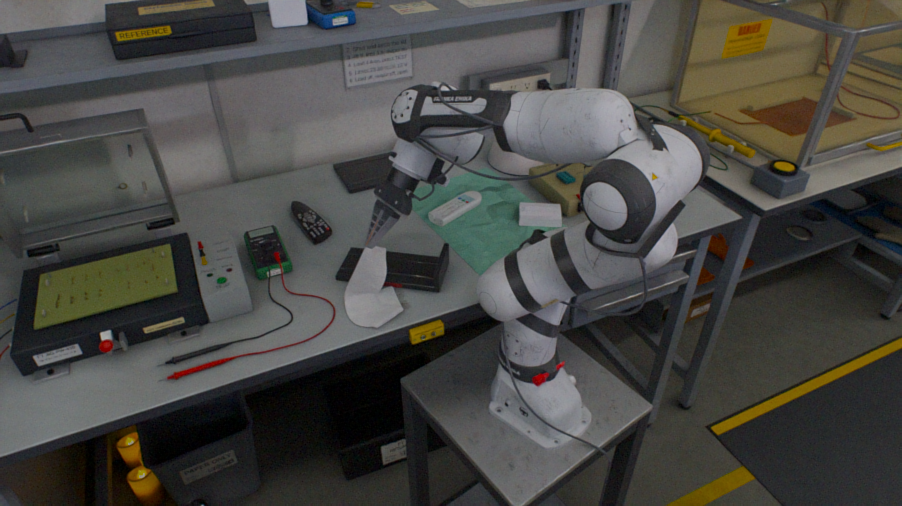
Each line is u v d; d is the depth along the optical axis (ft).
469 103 3.084
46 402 3.594
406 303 4.282
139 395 3.631
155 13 4.091
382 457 6.433
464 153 3.571
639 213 2.508
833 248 8.788
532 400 3.927
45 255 4.323
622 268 2.917
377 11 4.850
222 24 4.100
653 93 7.330
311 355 3.889
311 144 5.869
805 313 8.489
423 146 3.477
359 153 6.147
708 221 5.087
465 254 4.735
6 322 4.156
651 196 2.510
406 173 3.820
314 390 7.441
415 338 4.122
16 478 4.630
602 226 2.642
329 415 6.448
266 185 5.627
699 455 6.659
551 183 5.279
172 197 4.395
